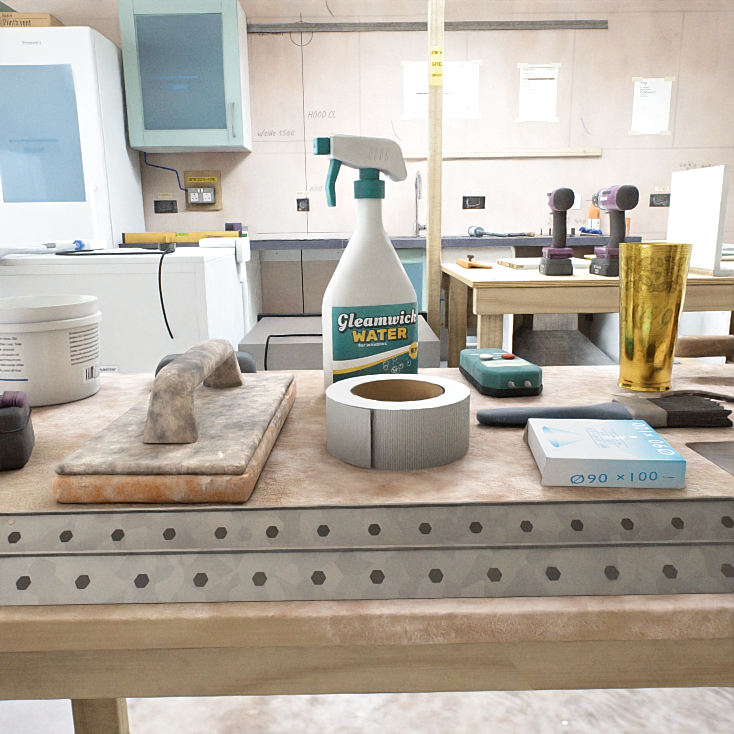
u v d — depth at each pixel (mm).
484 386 722
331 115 3817
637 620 327
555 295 1748
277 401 608
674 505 404
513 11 3710
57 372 699
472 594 338
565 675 386
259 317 2350
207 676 383
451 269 2144
